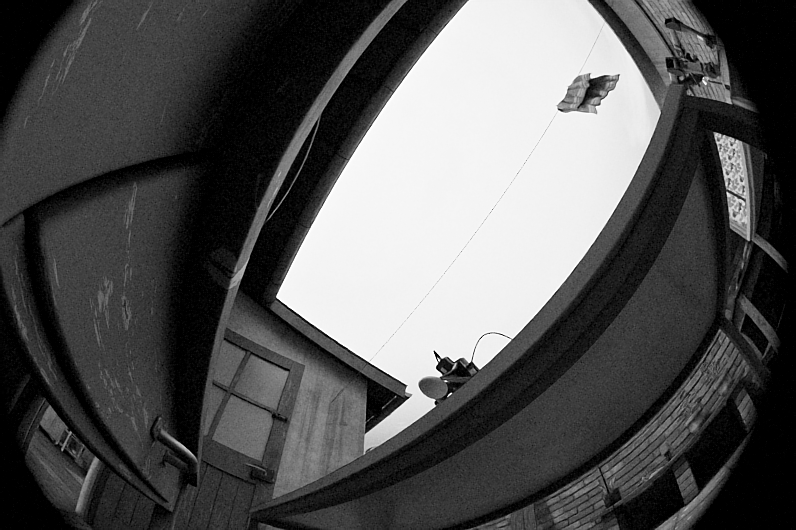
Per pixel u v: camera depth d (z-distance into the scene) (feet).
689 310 0.820
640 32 3.992
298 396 6.435
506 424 1.032
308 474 4.663
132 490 1.700
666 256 0.674
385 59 5.478
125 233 0.172
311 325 8.396
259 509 2.064
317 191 6.614
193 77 0.168
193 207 0.299
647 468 2.406
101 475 1.411
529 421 1.041
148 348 0.302
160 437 0.393
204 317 0.420
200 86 0.188
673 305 0.789
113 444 0.210
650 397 1.195
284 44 0.248
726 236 0.498
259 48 0.231
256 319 7.754
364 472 1.223
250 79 0.266
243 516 2.720
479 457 1.179
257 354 6.193
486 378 0.925
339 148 6.216
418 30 4.966
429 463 0.980
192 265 0.377
